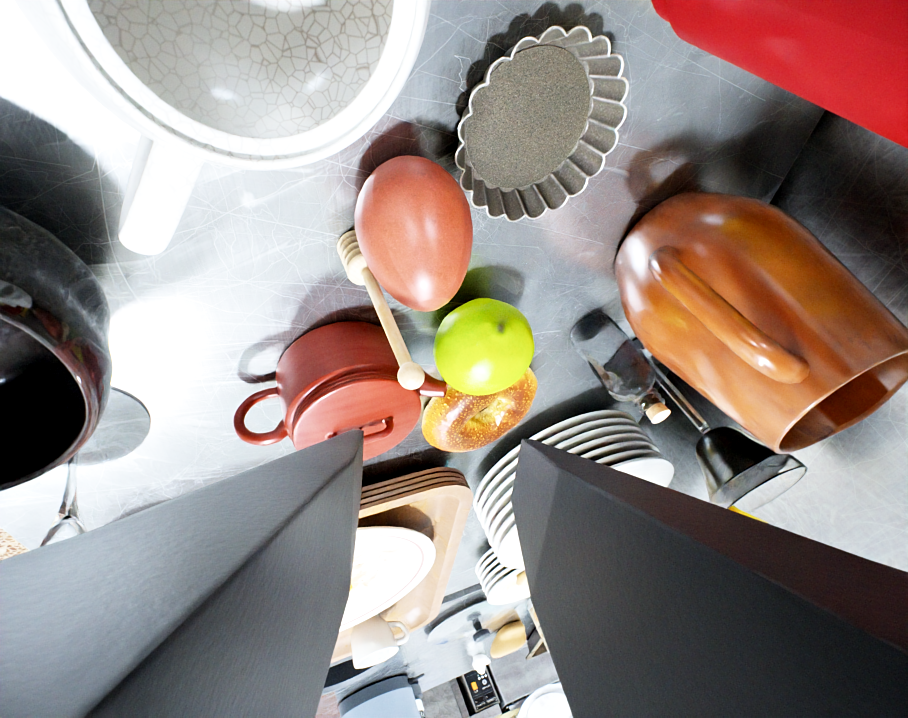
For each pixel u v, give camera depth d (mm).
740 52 181
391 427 329
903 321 352
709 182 368
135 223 171
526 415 513
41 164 212
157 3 184
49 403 240
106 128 211
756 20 167
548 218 336
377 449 357
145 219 170
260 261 281
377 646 665
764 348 247
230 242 267
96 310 213
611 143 291
